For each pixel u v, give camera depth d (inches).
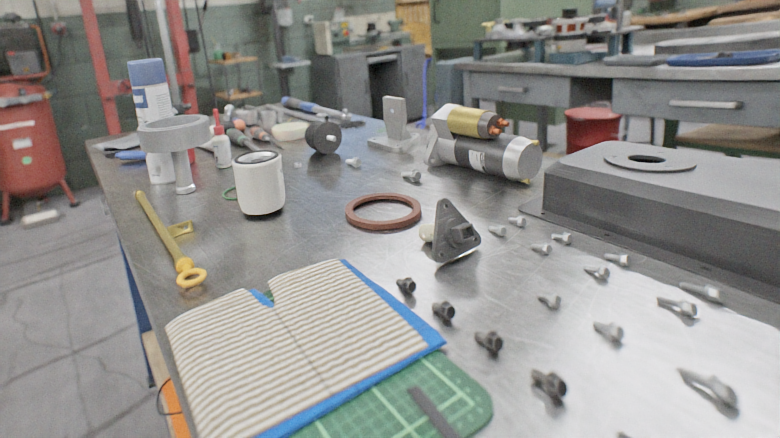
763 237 17.47
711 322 15.99
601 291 17.46
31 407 60.69
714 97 57.13
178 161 31.88
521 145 27.31
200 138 30.80
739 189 18.96
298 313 17.21
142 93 33.39
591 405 12.97
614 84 65.50
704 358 14.64
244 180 26.39
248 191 26.50
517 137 27.99
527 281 18.45
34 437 56.60
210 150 42.71
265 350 15.46
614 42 71.58
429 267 20.11
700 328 15.71
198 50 140.86
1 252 105.86
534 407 12.92
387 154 36.68
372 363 14.40
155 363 53.07
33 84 117.98
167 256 23.62
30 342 72.82
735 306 16.78
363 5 188.09
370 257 21.40
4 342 74.01
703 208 18.44
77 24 137.24
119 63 144.69
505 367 14.29
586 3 114.11
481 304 17.33
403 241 22.57
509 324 16.12
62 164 128.24
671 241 19.43
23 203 137.34
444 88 93.95
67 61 137.42
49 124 124.06
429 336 15.44
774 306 16.96
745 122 55.83
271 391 13.73
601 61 70.68
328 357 14.84
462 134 29.90
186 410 14.34
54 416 58.57
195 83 157.63
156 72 33.51
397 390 13.67
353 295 17.94
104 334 72.07
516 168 27.17
